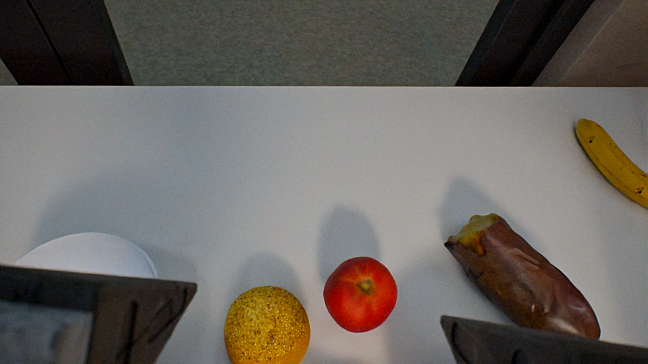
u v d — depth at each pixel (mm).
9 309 57
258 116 490
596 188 495
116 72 686
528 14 704
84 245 323
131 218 391
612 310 403
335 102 522
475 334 96
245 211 412
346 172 458
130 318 76
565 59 743
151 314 84
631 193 475
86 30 613
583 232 454
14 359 52
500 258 364
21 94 461
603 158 489
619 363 63
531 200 470
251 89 515
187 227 394
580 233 452
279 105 505
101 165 421
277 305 327
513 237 372
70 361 56
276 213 416
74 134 439
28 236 368
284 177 443
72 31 611
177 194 413
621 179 476
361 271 333
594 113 579
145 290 79
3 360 51
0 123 435
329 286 331
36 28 599
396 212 436
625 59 734
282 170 448
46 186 399
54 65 657
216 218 403
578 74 750
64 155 422
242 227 402
